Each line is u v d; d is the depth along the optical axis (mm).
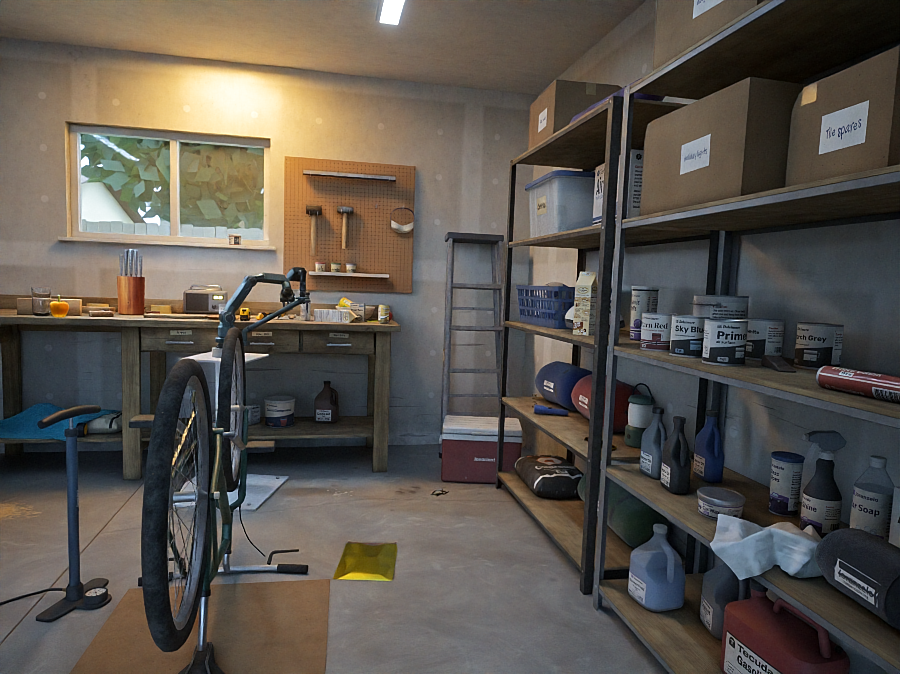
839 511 1546
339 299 4088
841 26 1478
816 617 1211
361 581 2314
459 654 1880
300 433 3604
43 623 1962
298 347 3470
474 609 2144
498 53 3503
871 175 1106
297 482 3408
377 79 3998
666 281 2594
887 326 1575
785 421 1915
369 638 1947
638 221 1925
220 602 2121
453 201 4184
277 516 2913
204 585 1764
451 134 4135
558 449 3743
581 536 2567
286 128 3910
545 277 4013
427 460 3924
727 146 1587
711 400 2281
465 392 4338
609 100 2132
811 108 1402
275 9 3037
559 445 3729
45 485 3214
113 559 2416
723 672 1671
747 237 2102
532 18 3030
